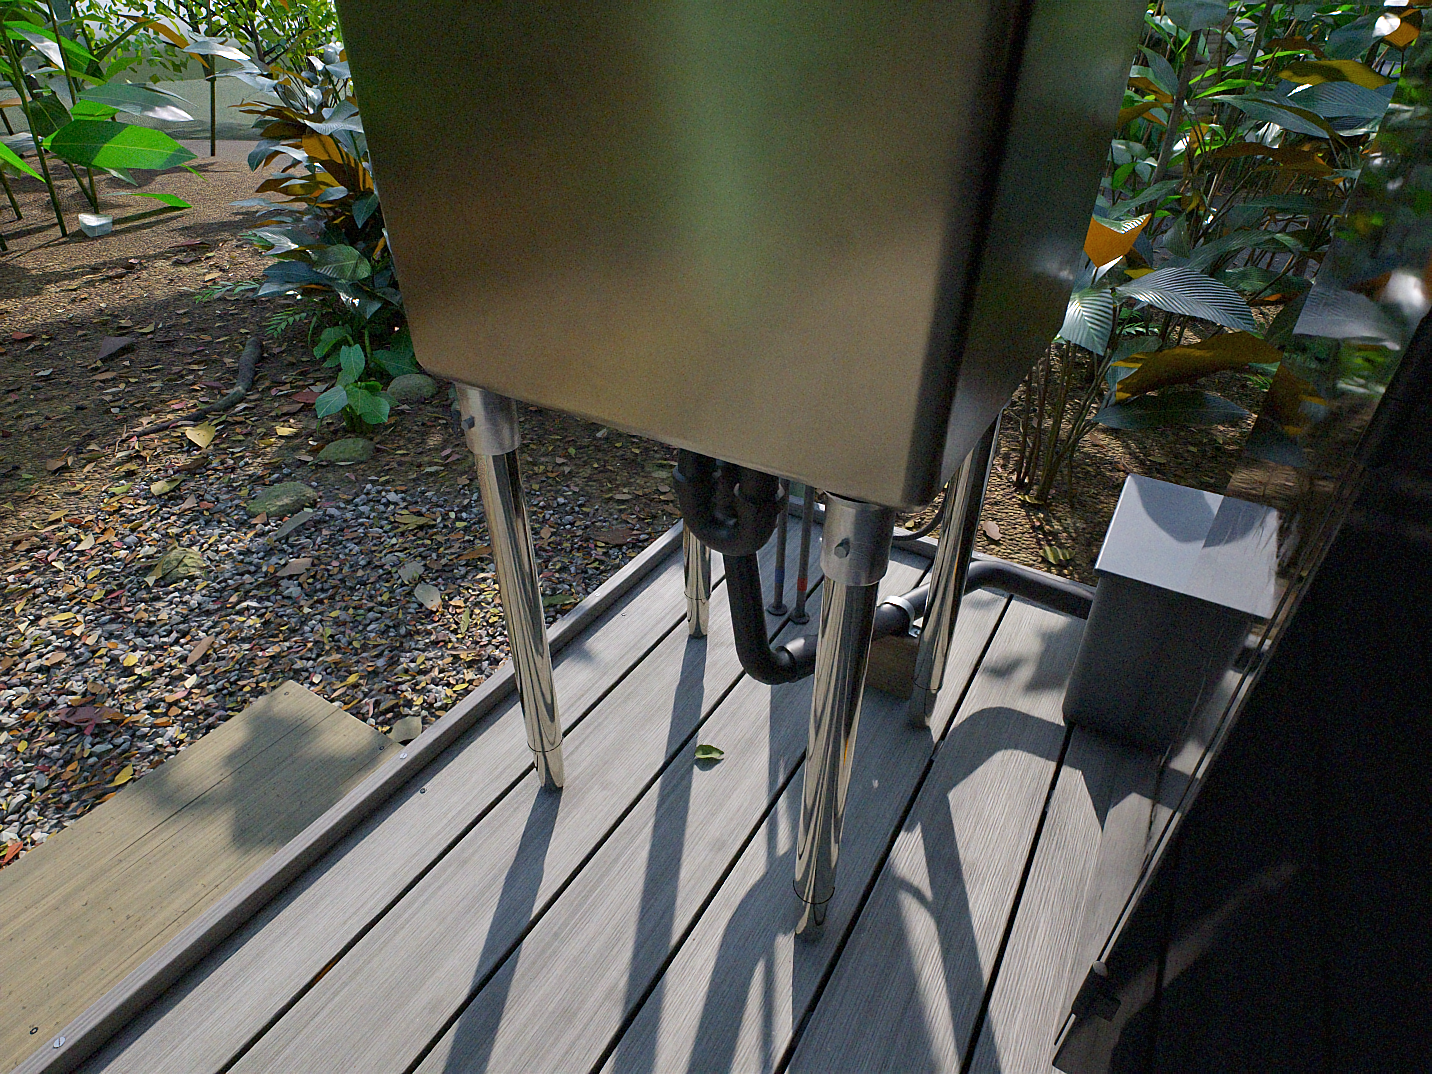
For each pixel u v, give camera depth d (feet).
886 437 1.516
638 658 3.902
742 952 2.692
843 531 1.747
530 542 2.574
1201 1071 1.882
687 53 1.351
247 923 2.756
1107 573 3.083
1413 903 1.405
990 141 1.203
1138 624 3.154
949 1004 2.559
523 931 2.749
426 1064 2.396
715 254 1.514
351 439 6.905
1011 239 1.457
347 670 4.680
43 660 4.683
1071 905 2.846
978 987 2.605
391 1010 2.524
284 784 3.604
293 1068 2.384
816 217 1.375
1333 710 1.315
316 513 5.979
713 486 2.711
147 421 7.355
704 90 1.368
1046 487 6.251
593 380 1.842
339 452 6.764
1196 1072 1.892
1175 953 1.747
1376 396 1.179
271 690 4.521
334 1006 2.532
